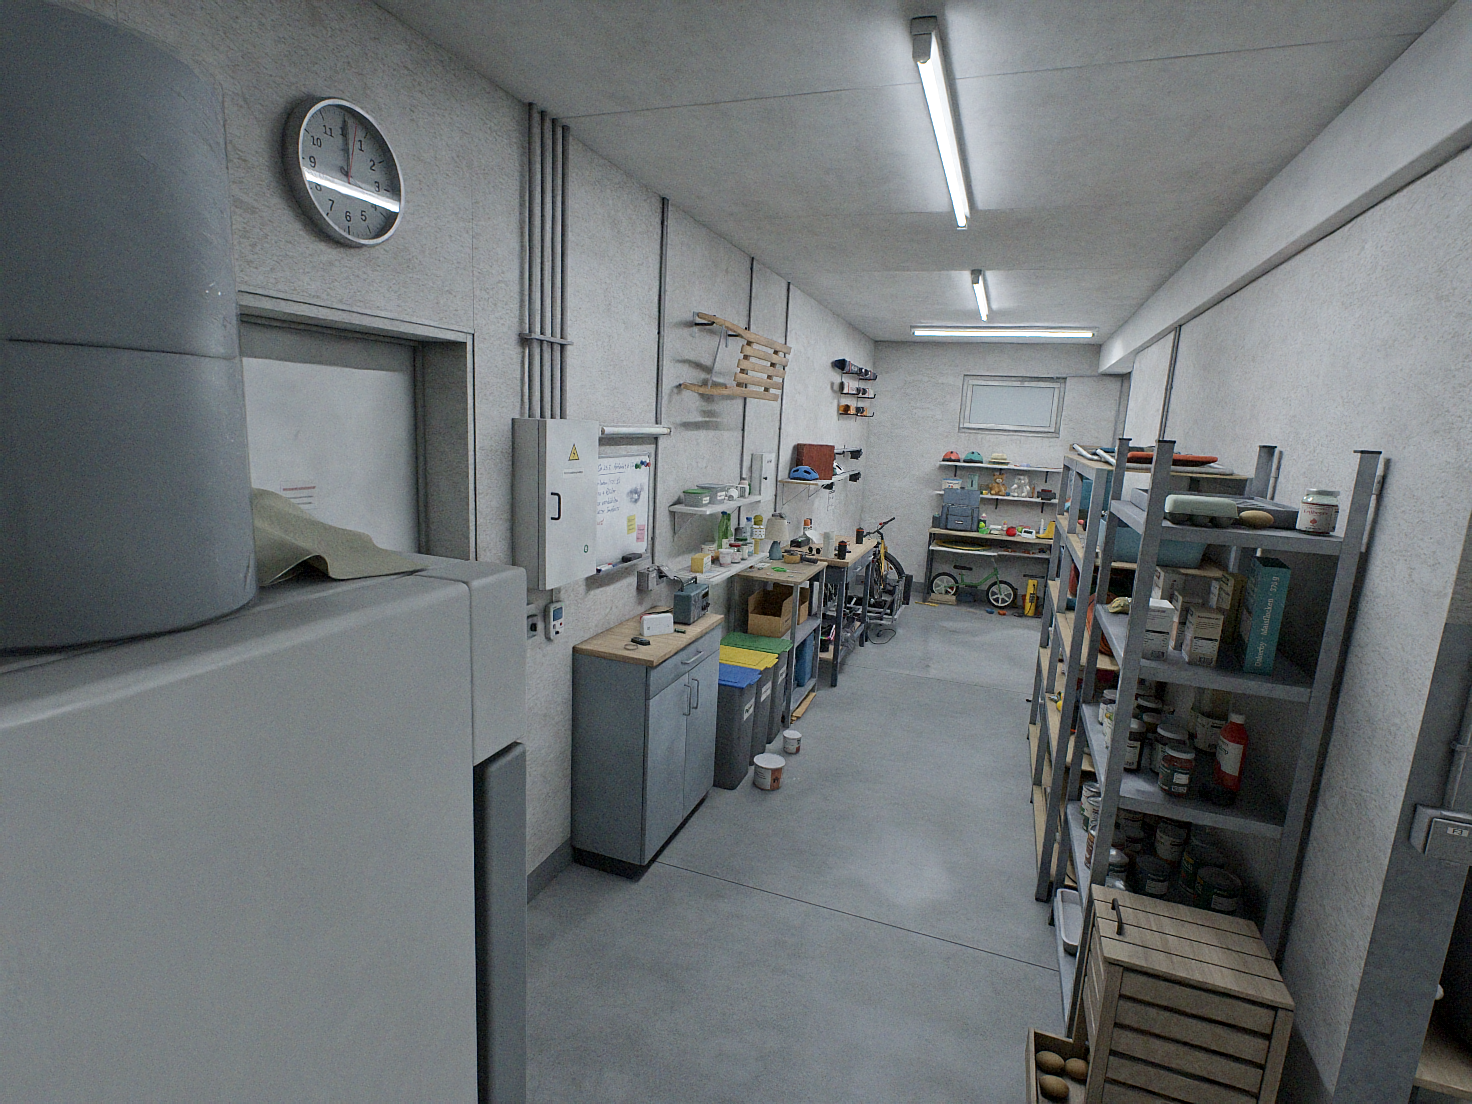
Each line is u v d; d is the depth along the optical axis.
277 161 1.534
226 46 1.415
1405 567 1.540
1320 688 1.765
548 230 2.415
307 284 1.629
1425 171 1.642
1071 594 3.935
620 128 2.382
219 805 0.257
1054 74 1.876
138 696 0.228
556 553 2.434
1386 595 1.601
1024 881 3.048
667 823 3.056
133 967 0.236
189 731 0.244
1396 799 1.474
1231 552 2.693
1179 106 2.019
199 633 0.269
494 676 0.394
